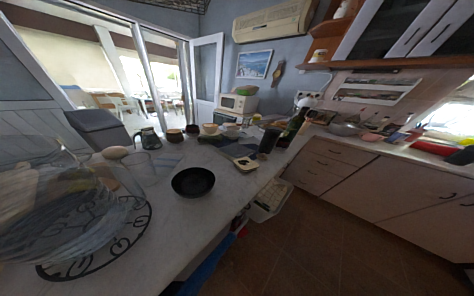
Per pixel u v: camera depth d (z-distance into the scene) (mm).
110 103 3438
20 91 1126
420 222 798
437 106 916
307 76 1255
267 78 1515
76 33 2540
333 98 1148
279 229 968
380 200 884
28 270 190
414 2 749
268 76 1497
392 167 764
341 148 891
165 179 388
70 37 2481
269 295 653
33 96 1186
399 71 877
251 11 1306
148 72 1739
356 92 1087
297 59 1244
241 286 675
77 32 2542
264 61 1442
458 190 642
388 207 873
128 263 206
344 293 681
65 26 2417
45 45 2371
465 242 711
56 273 184
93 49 2781
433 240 798
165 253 222
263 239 894
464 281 764
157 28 1506
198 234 254
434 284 745
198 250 233
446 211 703
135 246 228
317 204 1216
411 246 931
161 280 192
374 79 990
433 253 876
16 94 1121
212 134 752
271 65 1420
